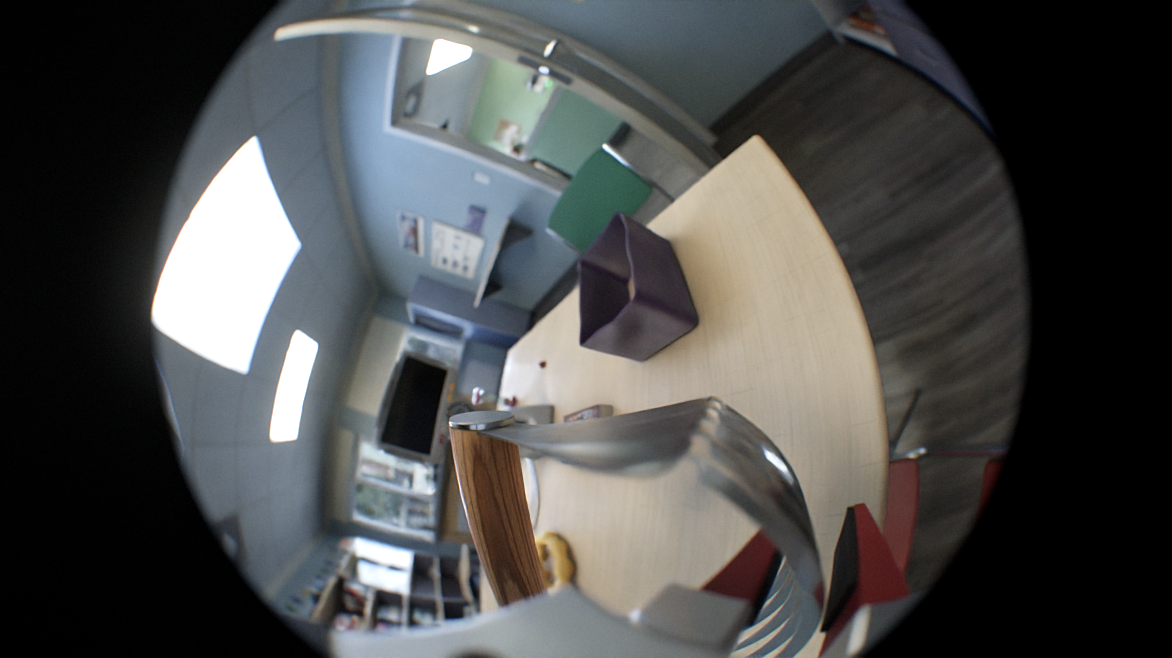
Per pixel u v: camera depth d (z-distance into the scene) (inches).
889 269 16.95
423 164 61.92
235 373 22.60
